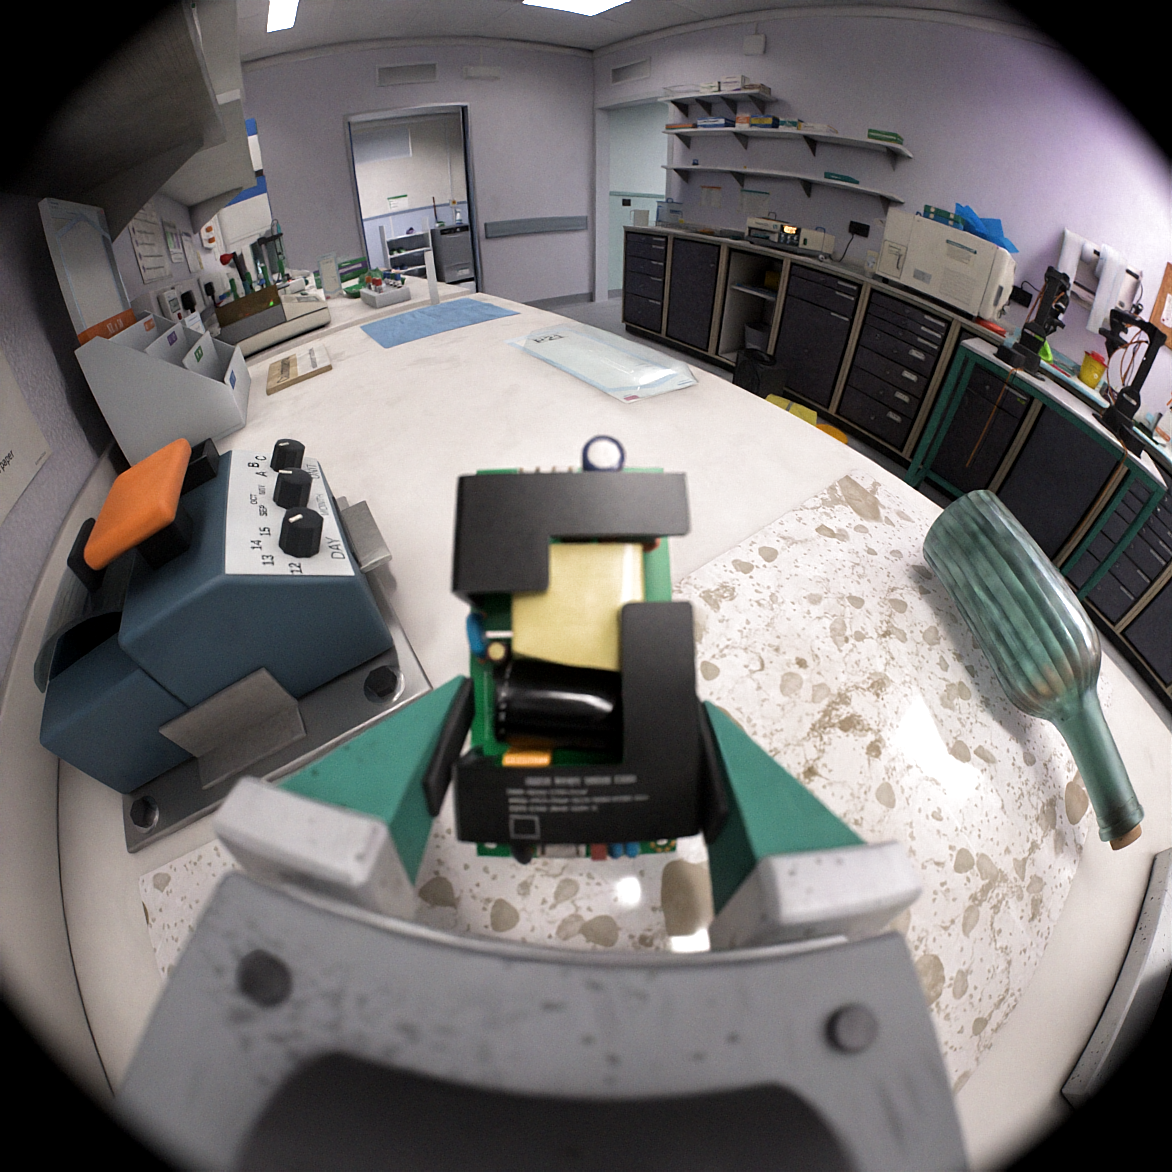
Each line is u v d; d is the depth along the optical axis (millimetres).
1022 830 112
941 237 1135
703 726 90
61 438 201
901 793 135
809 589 207
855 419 2049
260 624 130
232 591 115
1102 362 919
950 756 142
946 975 82
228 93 229
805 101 1388
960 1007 71
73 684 94
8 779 73
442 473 278
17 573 131
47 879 69
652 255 2569
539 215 3106
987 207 1066
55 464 191
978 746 142
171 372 274
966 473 1620
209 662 122
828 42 967
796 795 69
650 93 2044
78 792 112
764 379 2056
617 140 2844
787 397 2419
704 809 78
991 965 78
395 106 1783
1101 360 932
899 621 192
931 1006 76
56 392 190
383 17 991
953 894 103
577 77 2186
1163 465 695
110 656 105
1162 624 837
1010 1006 62
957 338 1370
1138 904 61
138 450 289
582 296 3959
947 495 1809
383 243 4549
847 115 1283
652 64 1827
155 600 104
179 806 121
